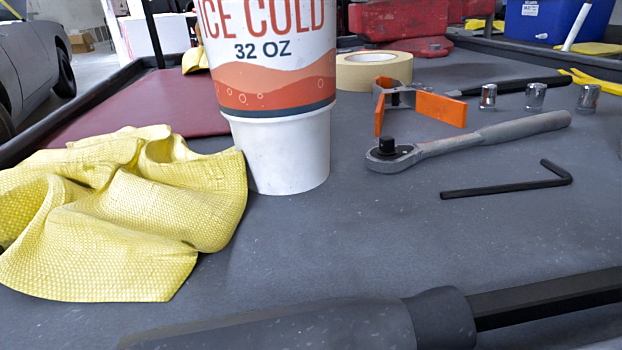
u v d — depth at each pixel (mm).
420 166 286
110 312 173
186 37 1888
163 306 174
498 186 242
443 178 266
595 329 146
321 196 256
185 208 220
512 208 226
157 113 442
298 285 180
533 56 579
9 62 3149
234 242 215
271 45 205
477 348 142
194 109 442
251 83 217
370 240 208
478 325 138
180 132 373
